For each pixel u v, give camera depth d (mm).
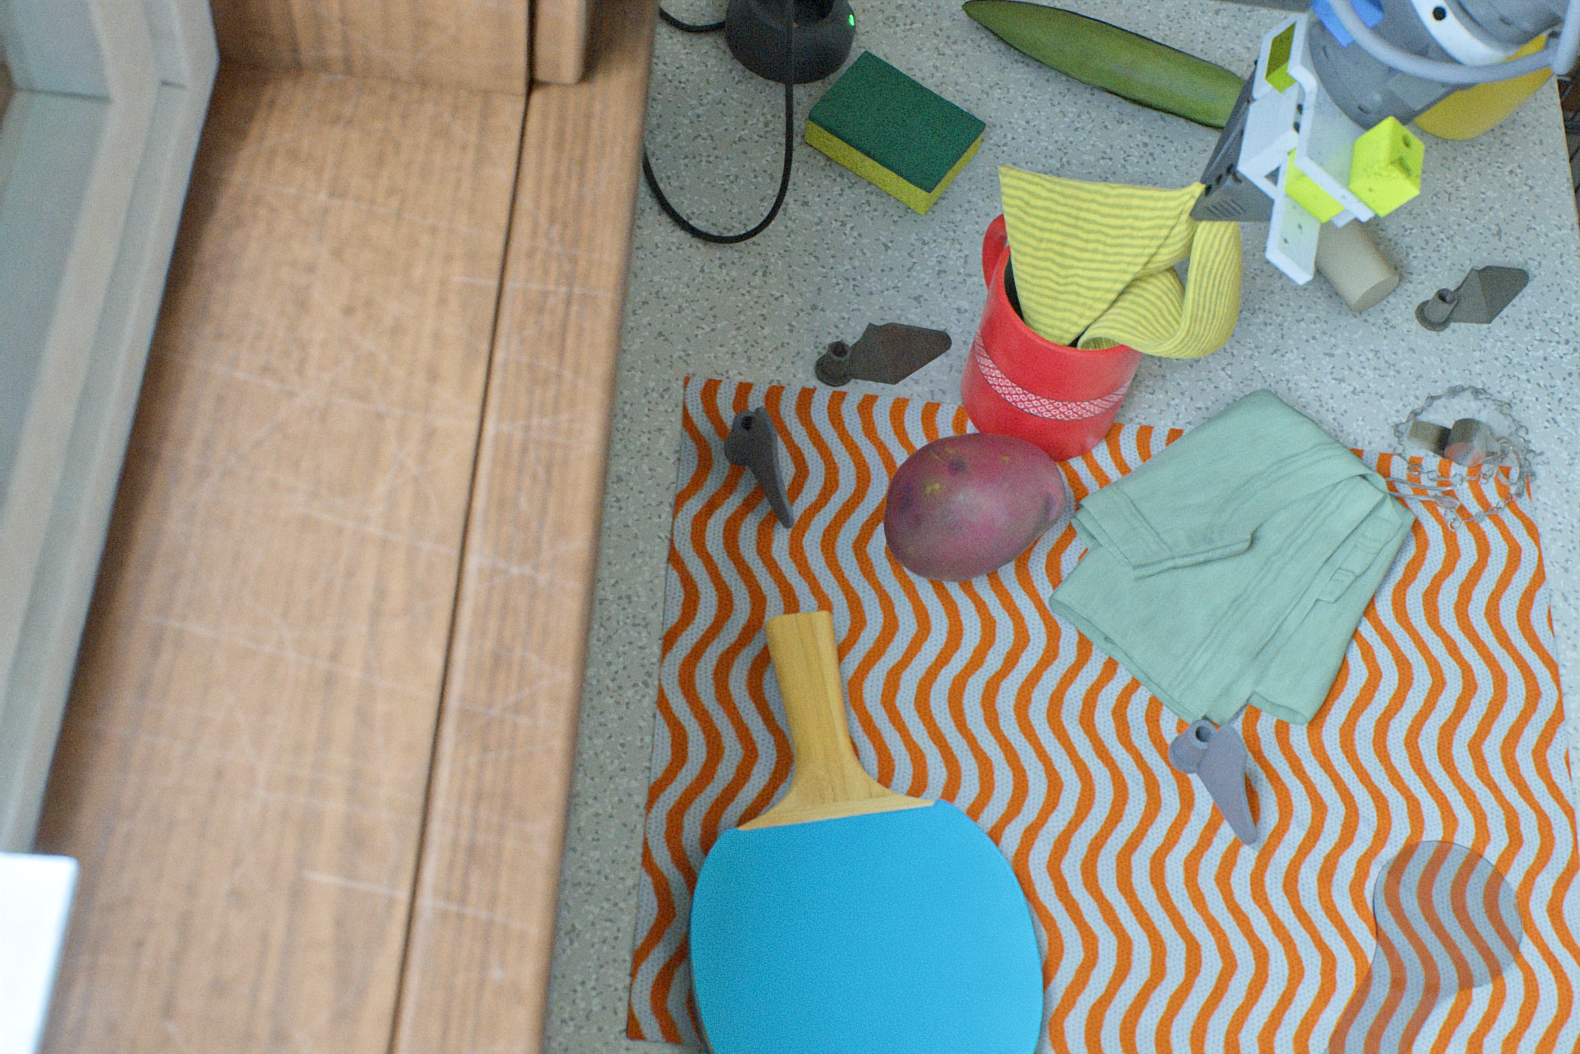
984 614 1019
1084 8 1213
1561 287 1158
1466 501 1082
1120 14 1214
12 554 542
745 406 1059
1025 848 965
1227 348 1112
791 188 1128
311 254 655
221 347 636
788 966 907
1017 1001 912
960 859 939
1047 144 1163
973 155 1150
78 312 581
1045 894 956
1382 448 1094
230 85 682
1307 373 1110
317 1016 545
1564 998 962
